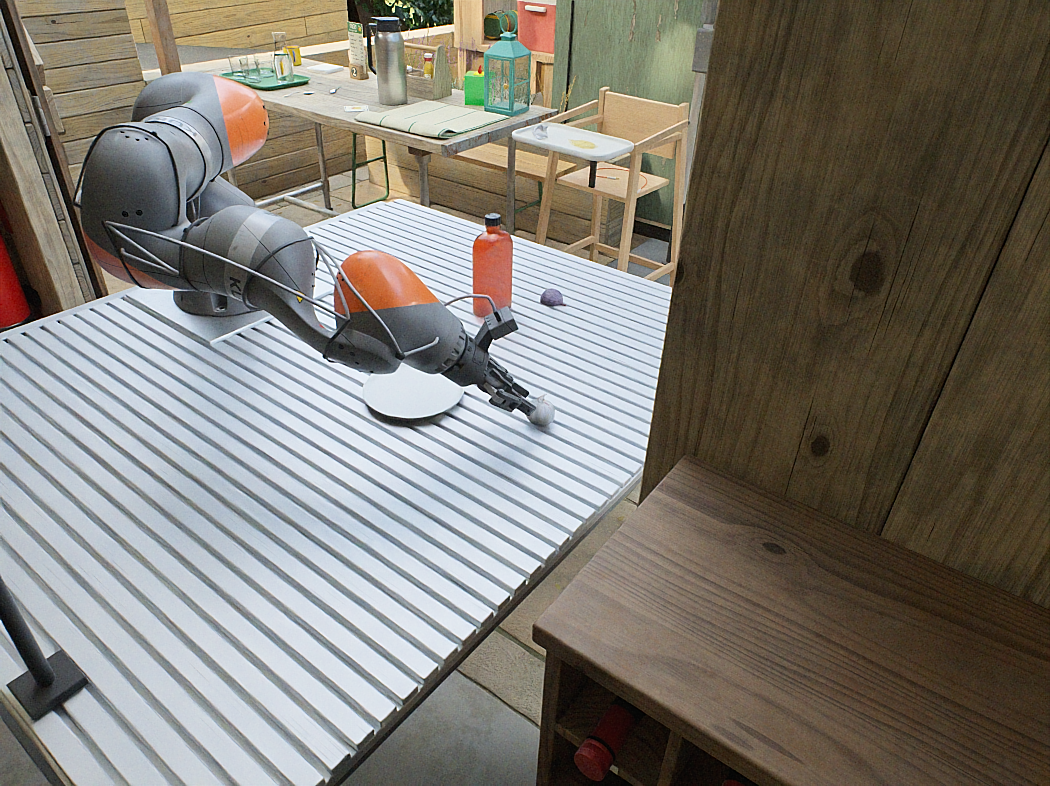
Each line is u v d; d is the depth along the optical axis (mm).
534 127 2625
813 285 697
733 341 775
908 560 737
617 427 1243
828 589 703
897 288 652
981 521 700
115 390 1292
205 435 1194
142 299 1559
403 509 1064
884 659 639
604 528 2066
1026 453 648
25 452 1147
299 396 1293
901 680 623
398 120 2616
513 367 1391
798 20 605
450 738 1539
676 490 815
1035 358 611
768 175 676
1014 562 698
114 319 1502
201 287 1053
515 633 1764
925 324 651
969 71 552
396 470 1135
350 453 1166
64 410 1240
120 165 984
